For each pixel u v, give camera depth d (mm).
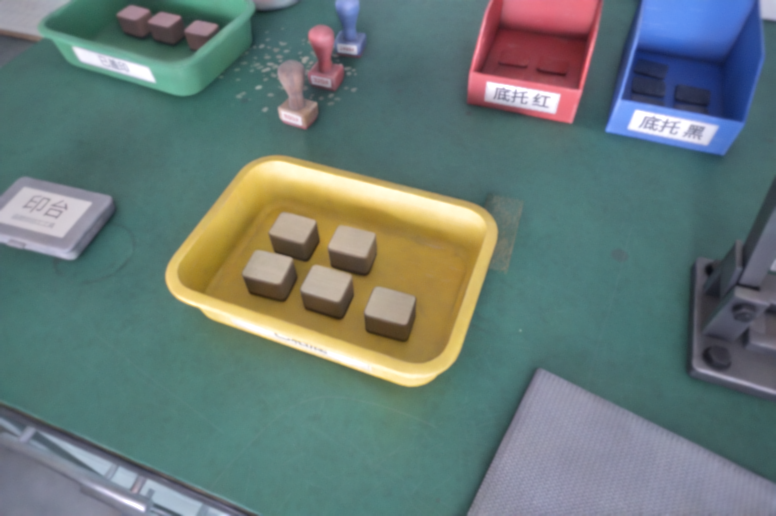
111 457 339
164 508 930
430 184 480
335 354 356
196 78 557
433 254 429
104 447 346
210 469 332
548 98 512
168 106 561
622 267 419
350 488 323
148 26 635
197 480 329
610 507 307
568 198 465
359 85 575
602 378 363
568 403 345
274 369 373
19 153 521
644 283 409
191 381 369
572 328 387
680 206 456
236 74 593
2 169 507
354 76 585
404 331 367
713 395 353
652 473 318
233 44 591
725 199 460
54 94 579
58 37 566
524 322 391
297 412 353
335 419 350
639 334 382
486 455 333
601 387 359
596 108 540
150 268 430
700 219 447
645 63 572
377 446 338
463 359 374
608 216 451
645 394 355
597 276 414
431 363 323
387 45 621
